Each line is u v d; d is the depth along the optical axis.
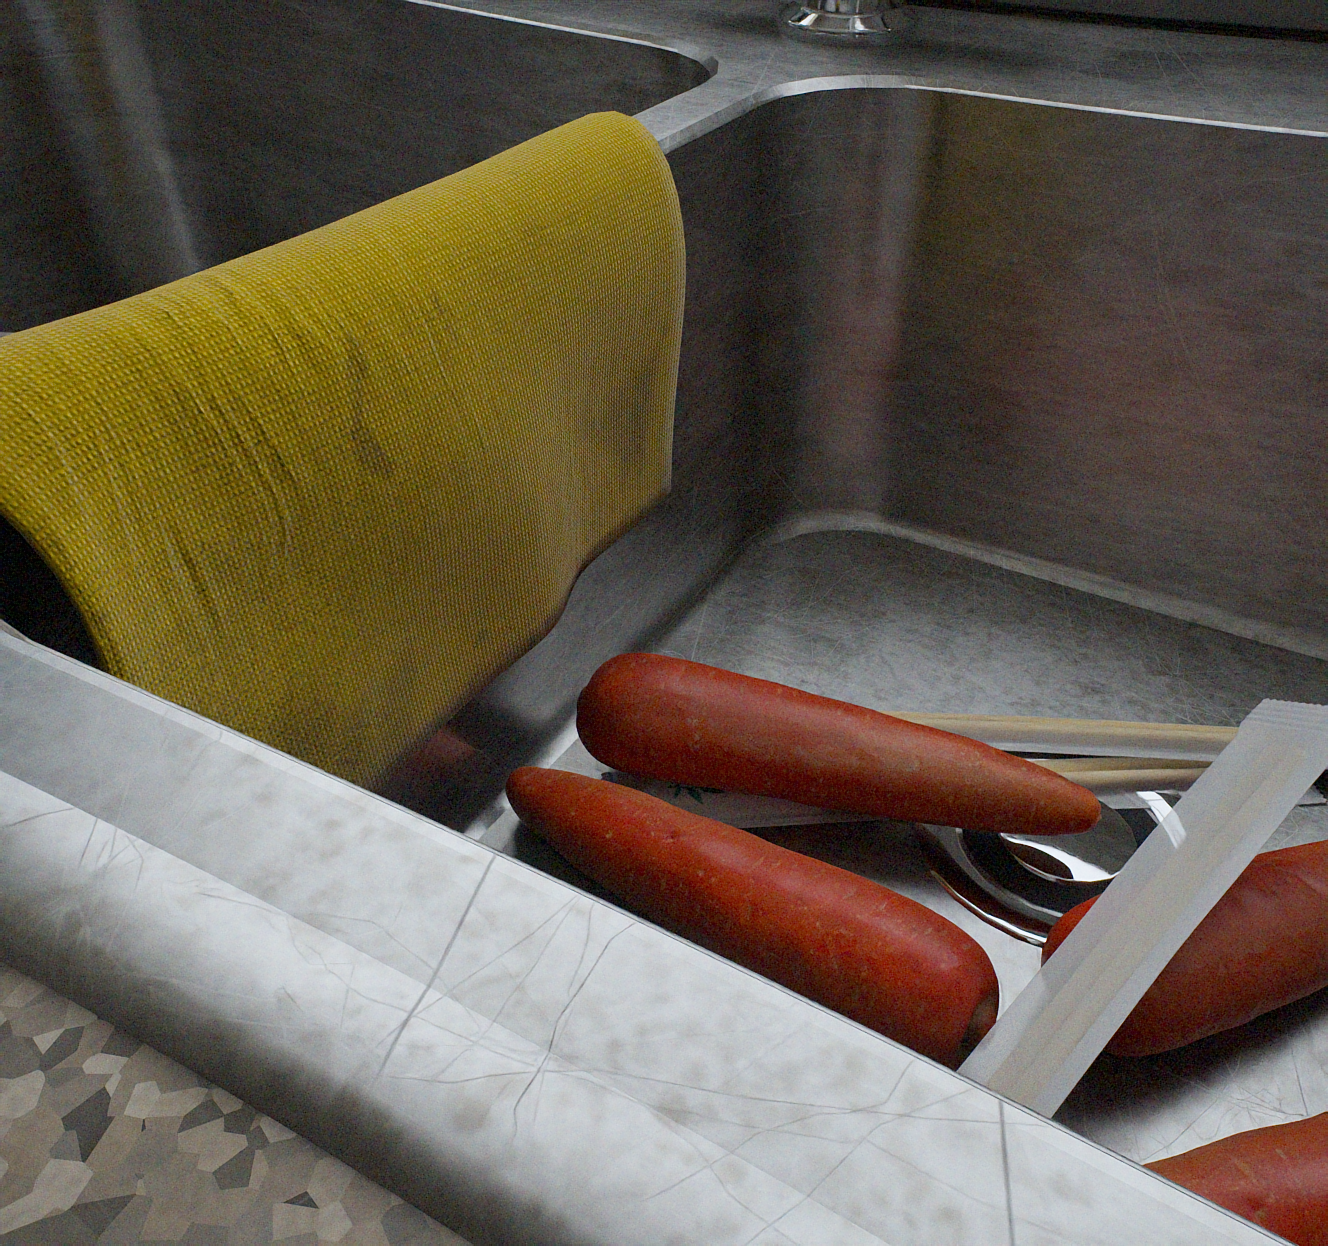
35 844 0.150
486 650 0.353
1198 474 0.463
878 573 0.507
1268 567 0.467
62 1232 0.119
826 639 0.471
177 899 0.144
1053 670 0.459
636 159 0.368
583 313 0.353
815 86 0.447
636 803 0.359
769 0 0.543
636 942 0.141
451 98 0.549
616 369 0.383
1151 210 0.431
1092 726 0.420
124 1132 0.126
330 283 0.282
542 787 0.374
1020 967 0.352
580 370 0.362
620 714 0.378
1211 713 0.441
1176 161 0.422
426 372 0.302
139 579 0.241
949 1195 0.119
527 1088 0.125
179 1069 0.131
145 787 0.160
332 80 0.577
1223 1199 0.270
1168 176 0.425
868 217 0.474
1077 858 0.381
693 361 0.438
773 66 0.459
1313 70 0.448
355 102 0.576
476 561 0.335
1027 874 0.379
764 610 0.485
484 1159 0.119
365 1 0.549
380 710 0.316
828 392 0.509
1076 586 0.501
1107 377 0.463
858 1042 0.132
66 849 0.150
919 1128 0.125
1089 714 0.439
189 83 0.620
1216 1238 0.118
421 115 0.561
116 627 0.233
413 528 0.308
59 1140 0.126
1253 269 0.425
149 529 0.245
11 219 0.611
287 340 0.270
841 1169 0.121
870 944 0.309
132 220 0.654
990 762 0.367
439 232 0.309
